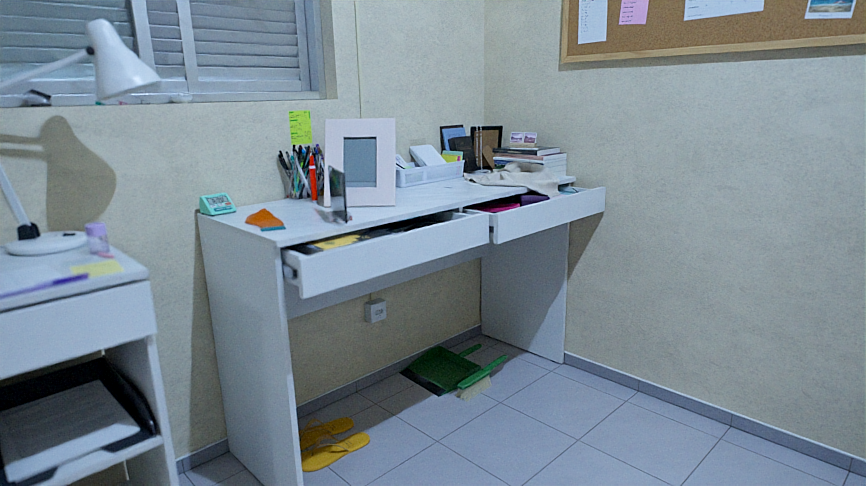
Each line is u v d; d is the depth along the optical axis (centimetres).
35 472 100.4
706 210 170.6
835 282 149.9
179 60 150.8
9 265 106.3
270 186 165.7
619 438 173.0
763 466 158.8
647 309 191.4
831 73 141.5
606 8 179.4
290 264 123.3
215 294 152.7
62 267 104.2
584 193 182.8
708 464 160.2
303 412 188.0
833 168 145.1
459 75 213.2
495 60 217.3
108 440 109.0
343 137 156.3
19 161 122.4
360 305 198.4
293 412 132.9
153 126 140.2
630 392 199.2
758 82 153.7
